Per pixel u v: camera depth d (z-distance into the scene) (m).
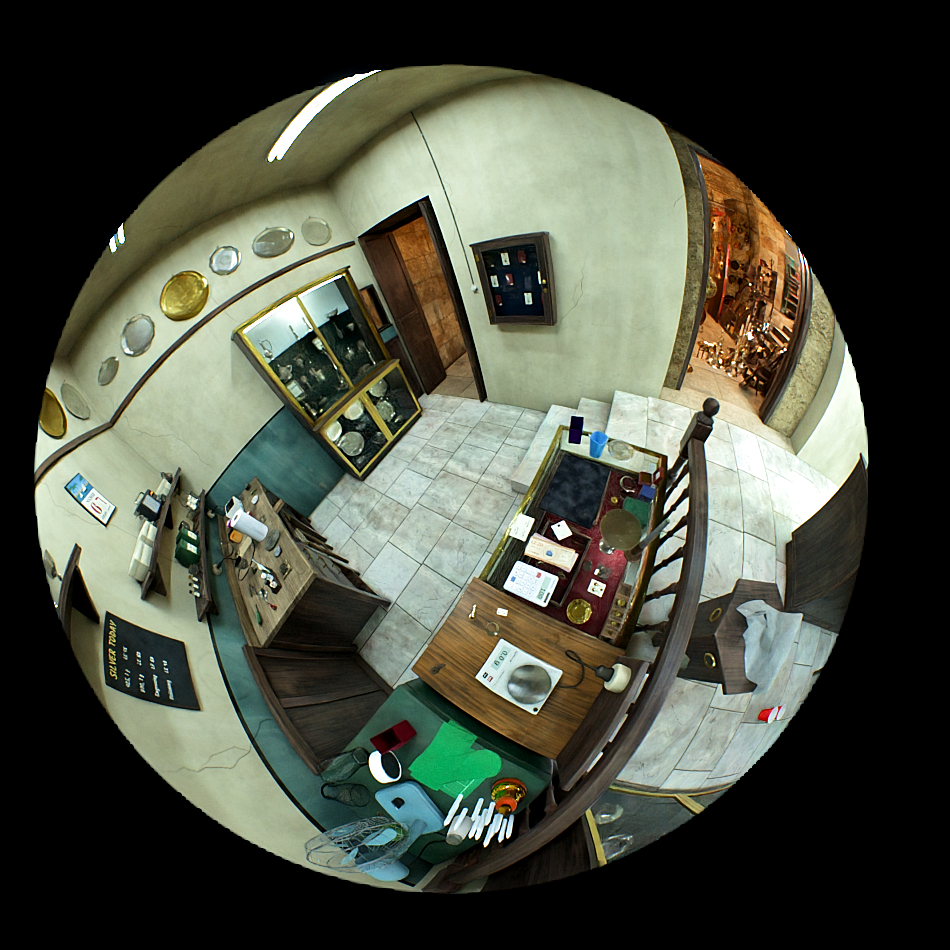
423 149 0.629
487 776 0.291
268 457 1.901
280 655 0.825
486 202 0.946
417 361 2.877
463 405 2.859
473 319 1.937
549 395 2.179
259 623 0.839
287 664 0.810
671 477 0.748
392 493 2.308
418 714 0.446
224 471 1.559
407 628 1.479
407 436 2.803
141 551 0.411
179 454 1.165
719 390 1.267
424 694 0.527
